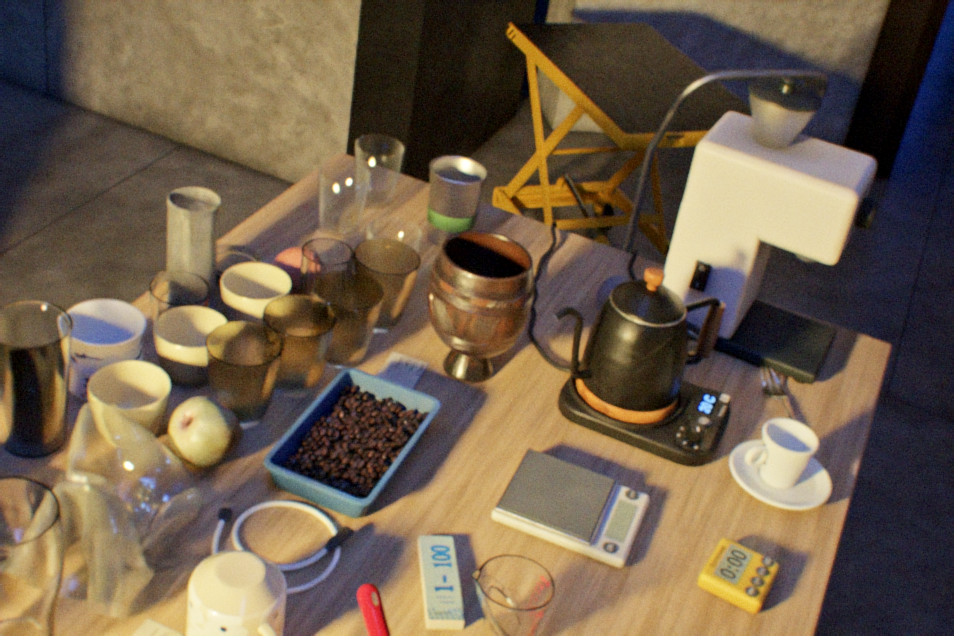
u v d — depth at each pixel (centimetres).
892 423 336.4
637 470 146.4
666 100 328.3
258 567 113.0
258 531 128.8
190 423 132.8
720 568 131.5
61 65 416.7
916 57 445.6
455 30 382.0
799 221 156.9
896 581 284.1
